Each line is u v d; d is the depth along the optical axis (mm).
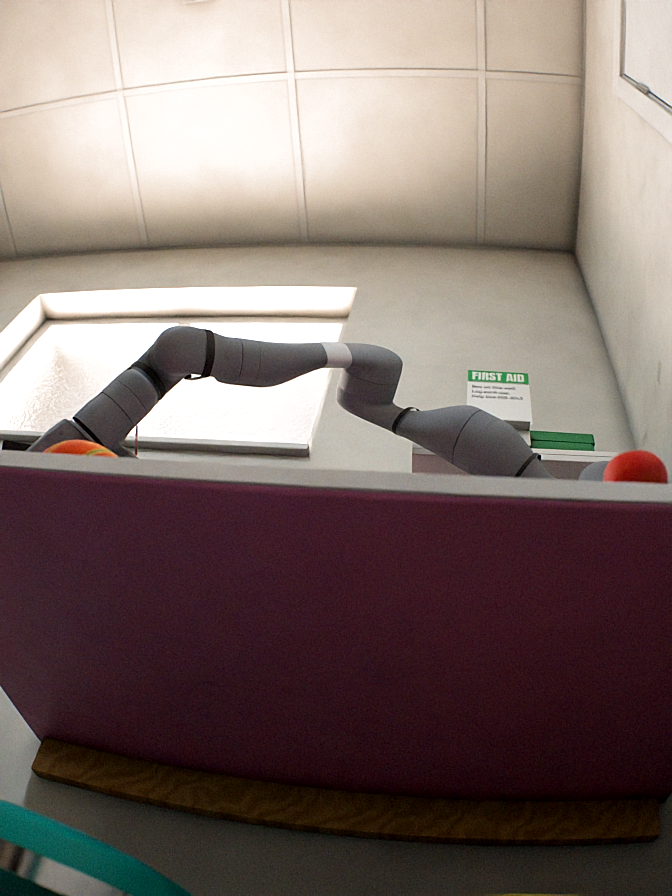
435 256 2295
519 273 2170
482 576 594
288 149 2238
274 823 865
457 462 1039
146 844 854
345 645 680
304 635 680
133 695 816
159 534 622
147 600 687
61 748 947
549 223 2255
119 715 859
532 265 2217
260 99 2140
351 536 586
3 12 1991
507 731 744
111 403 947
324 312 2205
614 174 1632
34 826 425
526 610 613
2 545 677
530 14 1834
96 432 930
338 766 848
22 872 394
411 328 1918
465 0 1843
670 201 1179
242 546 614
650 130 1269
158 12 1977
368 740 793
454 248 2344
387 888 796
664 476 569
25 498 625
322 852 844
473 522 558
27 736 993
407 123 2126
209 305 2247
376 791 882
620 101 1498
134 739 898
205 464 593
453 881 796
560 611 608
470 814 847
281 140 2221
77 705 867
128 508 608
